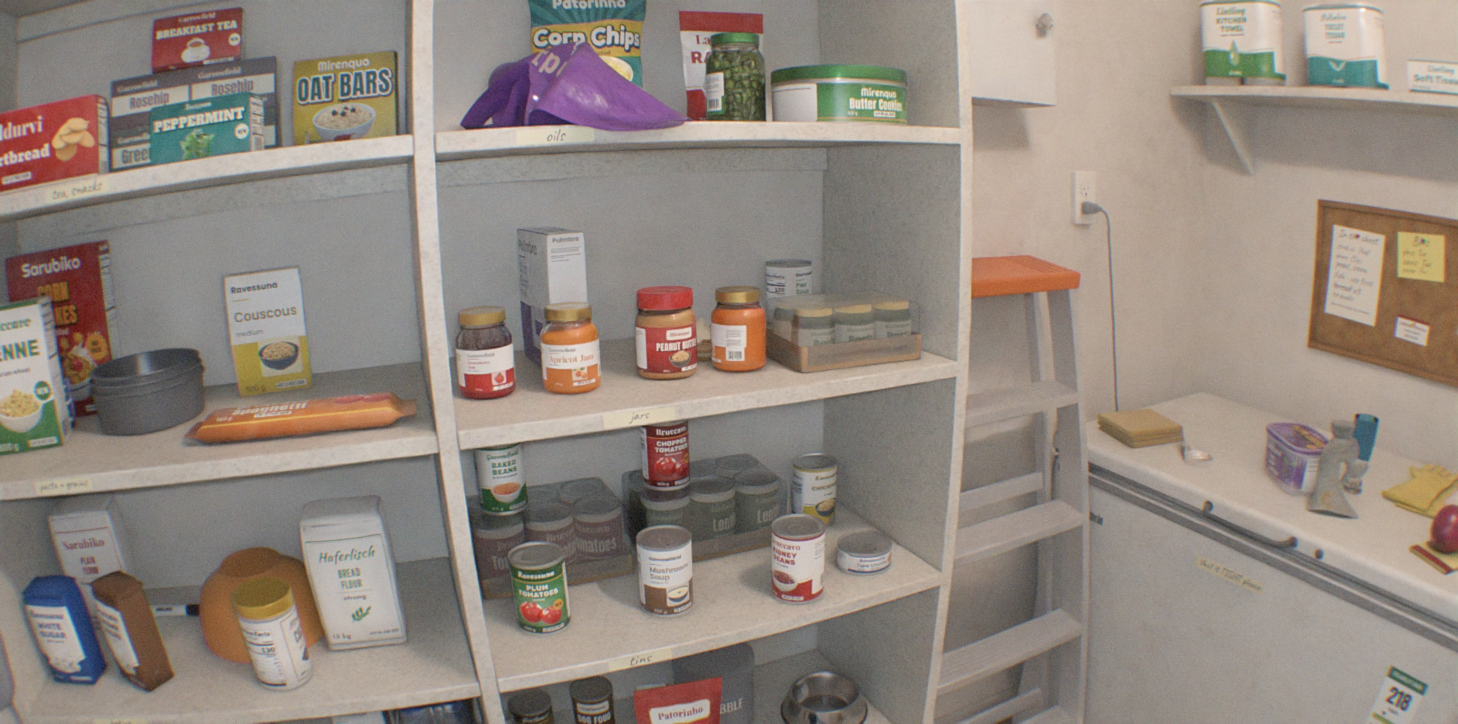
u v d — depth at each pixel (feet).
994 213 5.094
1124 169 5.531
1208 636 4.089
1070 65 5.137
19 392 2.385
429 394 3.168
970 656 4.754
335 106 3.183
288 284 3.294
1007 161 5.059
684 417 3.141
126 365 3.008
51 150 2.300
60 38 2.779
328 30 3.383
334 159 2.454
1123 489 4.781
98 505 2.998
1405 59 3.898
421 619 3.492
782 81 3.372
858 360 3.564
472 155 3.226
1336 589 3.217
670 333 3.372
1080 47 5.147
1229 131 5.306
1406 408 4.332
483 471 3.775
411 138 2.544
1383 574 2.926
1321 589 3.314
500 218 3.923
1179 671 4.299
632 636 3.413
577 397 3.215
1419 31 3.709
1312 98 4.308
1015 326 5.355
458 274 3.898
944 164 3.530
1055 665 5.440
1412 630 2.714
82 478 2.254
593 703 4.186
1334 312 4.906
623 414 3.041
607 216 4.133
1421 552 2.905
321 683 2.914
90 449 2.517
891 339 3.597
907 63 3.662
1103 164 5.428
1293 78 4.933
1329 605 3.259
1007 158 5.054
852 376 3.423
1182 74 5.654
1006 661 4.693
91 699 2.471
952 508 3.806
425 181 2.605
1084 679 5.032
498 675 3.089
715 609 3.634
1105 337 5.766
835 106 3.259
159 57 2.777
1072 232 5.414
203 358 3.452
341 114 3.200
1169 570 4.413
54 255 2.752
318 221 3.569
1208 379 6.245
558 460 4.296
